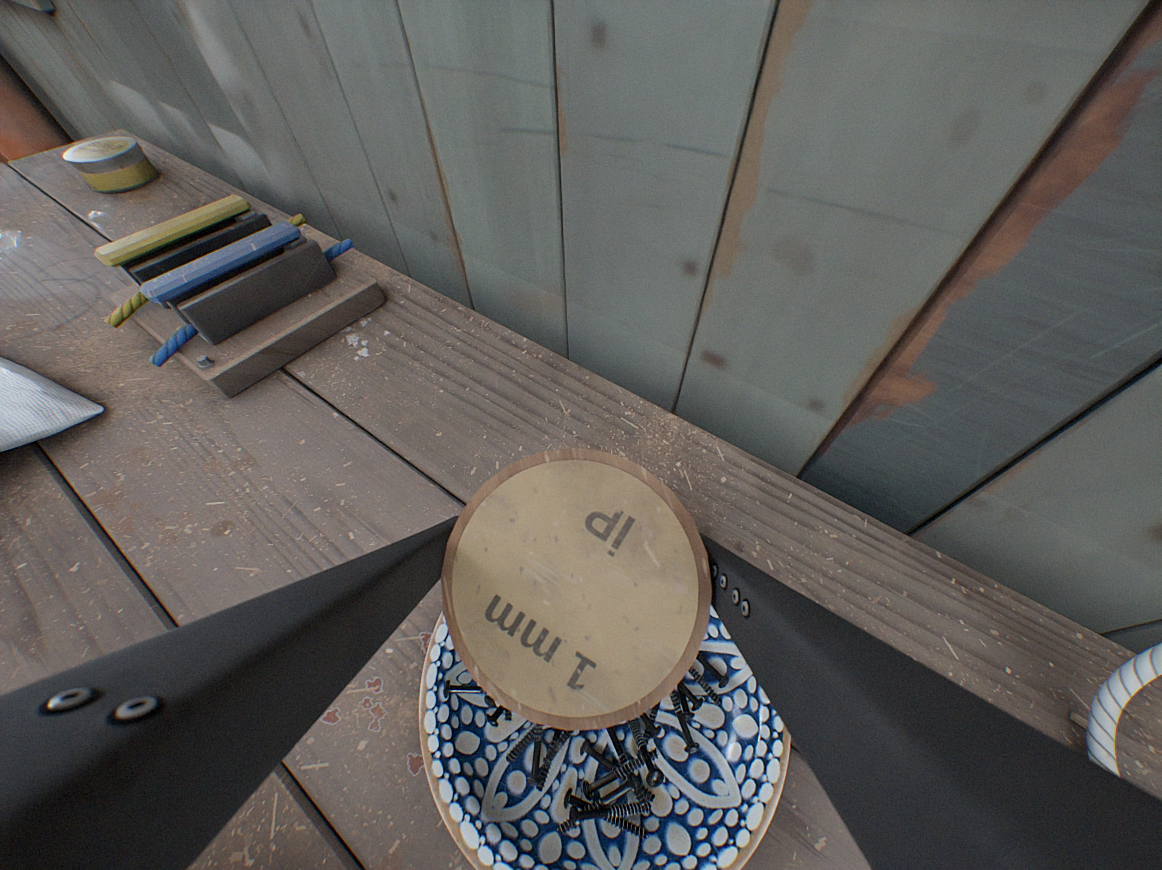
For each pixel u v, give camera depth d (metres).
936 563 0.304
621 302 0.394
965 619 0.282
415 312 0.470
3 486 0.343
